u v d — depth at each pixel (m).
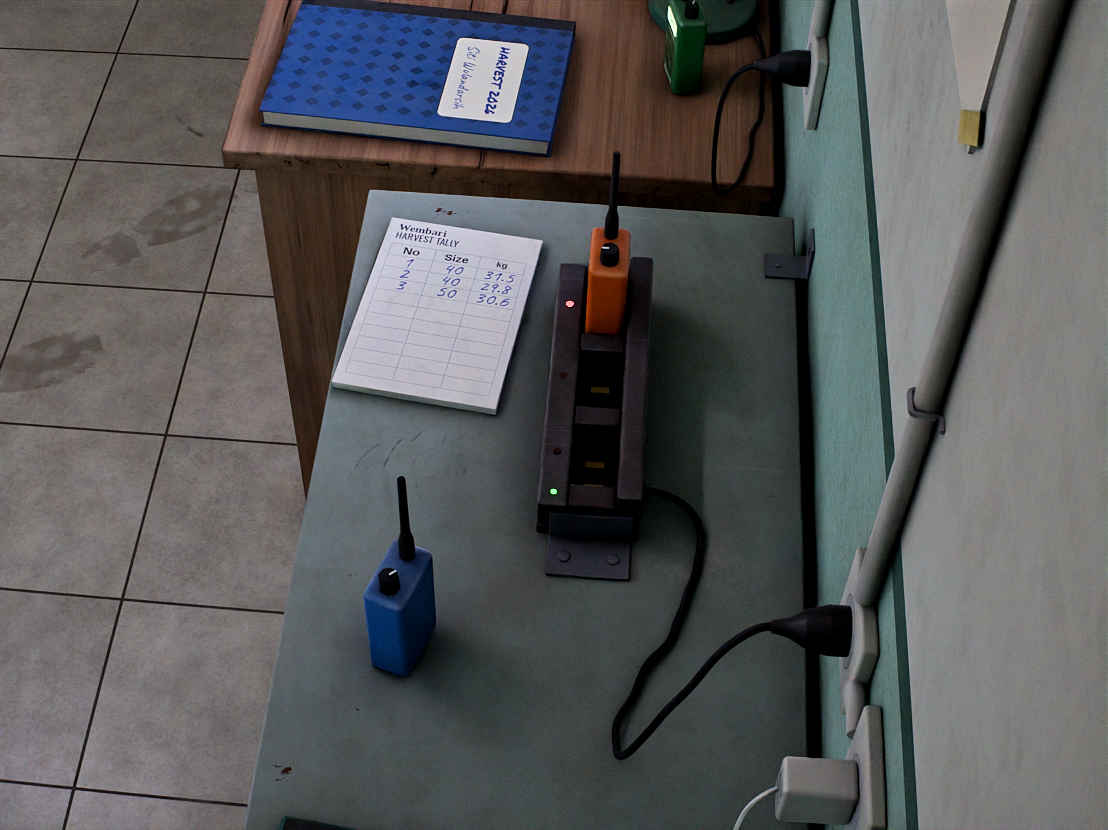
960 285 0.833
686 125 1.871
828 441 1.357
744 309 1.534
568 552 1.355
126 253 2.773
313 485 1.396
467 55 1.902
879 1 1.234
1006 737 0.724
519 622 1.317
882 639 1.047
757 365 1.492
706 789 1.230
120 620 2.323
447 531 1.371
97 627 2.315
